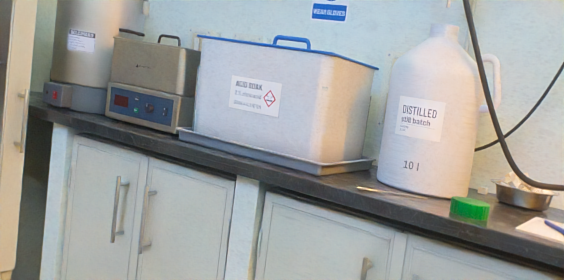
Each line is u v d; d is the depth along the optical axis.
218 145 1.394
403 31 1.631
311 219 1.230
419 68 1.237
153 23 2.153
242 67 1.378
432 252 1.088
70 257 1.657
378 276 1.149
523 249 0.962
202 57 1.447
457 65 1.222
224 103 1.411
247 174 1.264
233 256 1.324
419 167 1.238
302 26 1.808
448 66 1.218
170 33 2.108
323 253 1.215
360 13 1.701
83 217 1.625
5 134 1.576
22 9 1.564
